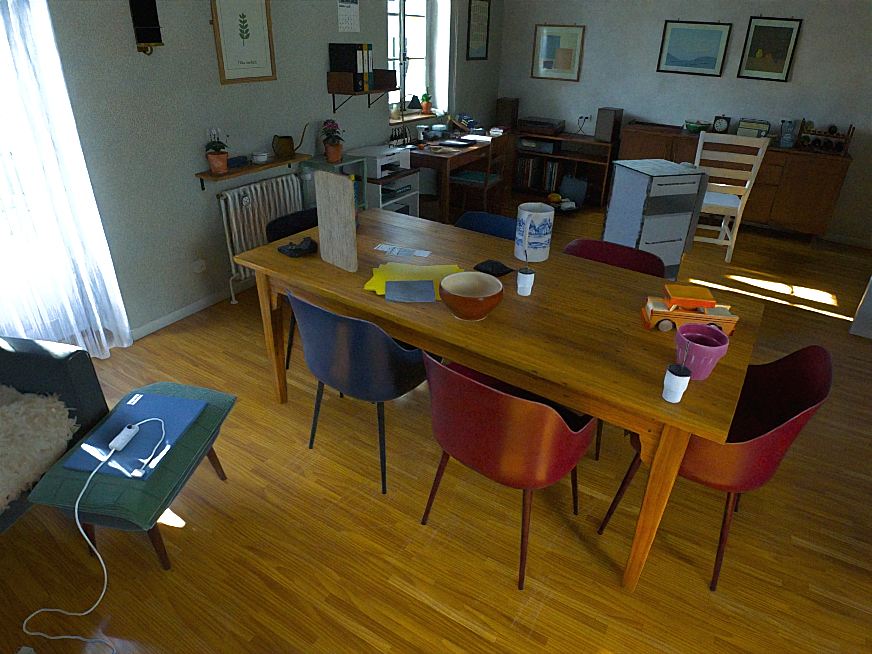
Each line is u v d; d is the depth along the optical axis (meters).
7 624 1.532
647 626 1.610
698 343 1.537
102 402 1.907
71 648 1.485
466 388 1.439
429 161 4.341
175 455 1.701
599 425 2.215
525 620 1.629
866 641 1.542
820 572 1.772
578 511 2.003
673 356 1.599
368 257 2.242
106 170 2.651
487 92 5.940
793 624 1.604
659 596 1.703
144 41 2.521
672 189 3.380
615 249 2.361
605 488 2.129
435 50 5.123
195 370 2.799
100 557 1.595
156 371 2.780
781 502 2.062
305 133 3.775
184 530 1.892
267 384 2.707
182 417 1.823
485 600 1.688
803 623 1.606
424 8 4.894
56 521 1.893
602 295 1.968
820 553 1.842
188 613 1.611
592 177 5.981
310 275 2.066
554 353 1.601
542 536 1.917
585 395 1.530
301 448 2.298
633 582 1.690
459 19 5.051
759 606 1.664
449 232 2.546
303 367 2.853
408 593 1.705
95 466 1.598
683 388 1.364
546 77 5.780
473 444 1.552
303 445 2.315
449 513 2.004
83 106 2.466
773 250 4.672
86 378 1.820
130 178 2.774
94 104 2.507
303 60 3.566
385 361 1.808
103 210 2.696
